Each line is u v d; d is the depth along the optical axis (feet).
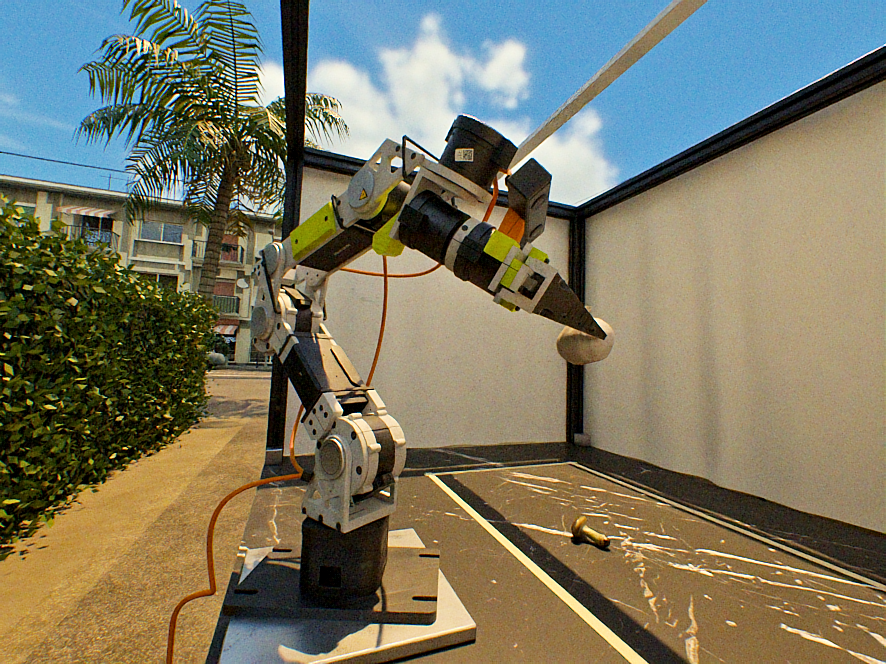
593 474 3.112
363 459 1.283
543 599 1.447
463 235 1.194
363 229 1.512
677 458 3.294
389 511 1.448
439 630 1.196
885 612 1.448
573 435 4.266
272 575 1.399
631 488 2.794
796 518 2.343
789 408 2.563
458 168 1.179
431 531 1.978
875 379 2.239
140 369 10.616
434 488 2.633
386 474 1.350
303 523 1.350
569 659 1.159
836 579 1.666
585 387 4.392
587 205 4.307
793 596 1.528
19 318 6.046
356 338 3.649
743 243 2.930
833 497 2.368
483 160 1.171
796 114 2.559
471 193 1.225
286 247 1.677
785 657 1.200
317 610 1.225
